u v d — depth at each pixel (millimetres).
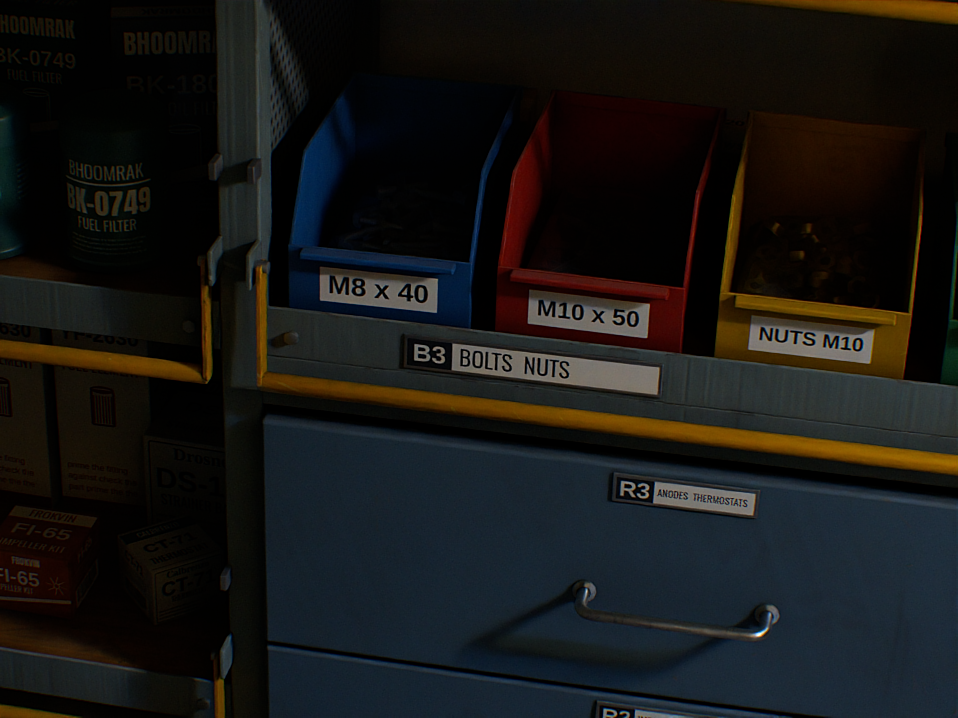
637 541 1778
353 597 1858
